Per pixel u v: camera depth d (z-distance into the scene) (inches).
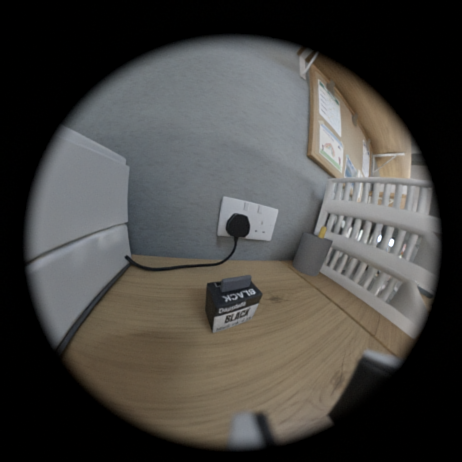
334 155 8.99
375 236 4.98
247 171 8.00
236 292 3.47
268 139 7.28
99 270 2.75
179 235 8.39
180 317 3.62
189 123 5.39
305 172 9.38
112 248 3.61
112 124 3.31
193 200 7.75
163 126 4.94
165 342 2.52
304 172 9.35
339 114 6.63
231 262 9.14
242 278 3.53
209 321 3.55
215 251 9.81
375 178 4.38
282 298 5.69
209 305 3.42
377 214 4.74
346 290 6.73
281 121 6.74
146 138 4.92
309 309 4.88
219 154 6.96
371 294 4.69
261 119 6.39
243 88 4.74
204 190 7.71
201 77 3.56
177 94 3.95
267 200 9.42
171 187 6.93
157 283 5.02
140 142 4.89
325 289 6.84
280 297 5.76
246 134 6.75
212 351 2.66
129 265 5.25
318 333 3.38
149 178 6.18
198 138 6.08
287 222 10.95
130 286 4.17
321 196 11.16
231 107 5.48
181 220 8.02
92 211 2.26
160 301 4.05
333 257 8.67
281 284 7.07
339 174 10.30
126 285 4.12
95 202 2.32
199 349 2.63
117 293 3.47
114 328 2.13
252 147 7.31
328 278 8.67
